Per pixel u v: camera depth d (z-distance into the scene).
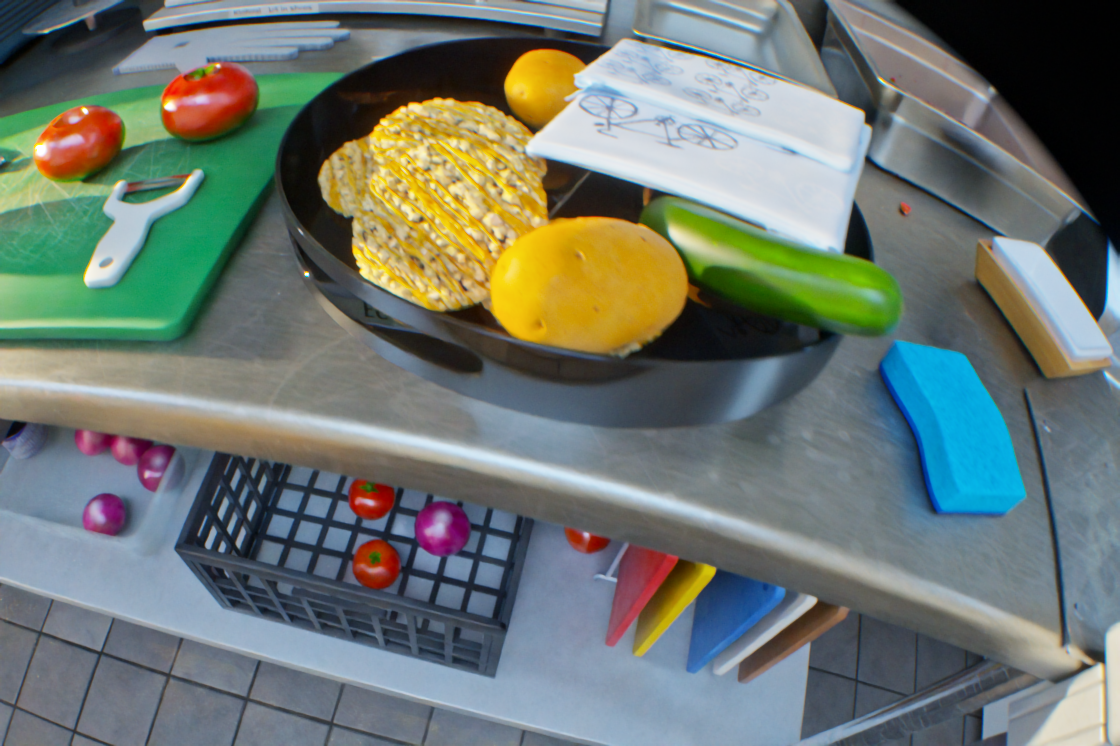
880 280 0.232
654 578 0.717
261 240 0.364
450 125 0.334
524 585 1.006
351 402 0.323
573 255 0.254
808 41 0.395
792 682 0.954
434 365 0.312
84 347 0.343
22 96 0.484
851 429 0.319
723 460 0.312
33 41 0.561
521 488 0.322
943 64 0.404
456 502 1.047
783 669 0.961
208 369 0.333
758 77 0.319
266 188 0.369
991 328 0.353
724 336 0.331
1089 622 0.278
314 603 0.881
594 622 0.987
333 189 0.353
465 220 0.303
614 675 0.964
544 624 0.988
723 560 0.327
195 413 0.331
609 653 0.973
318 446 0.333
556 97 0.348
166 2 0.472
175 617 1.000
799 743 0.832
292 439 0.332
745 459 0.312
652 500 0.308
